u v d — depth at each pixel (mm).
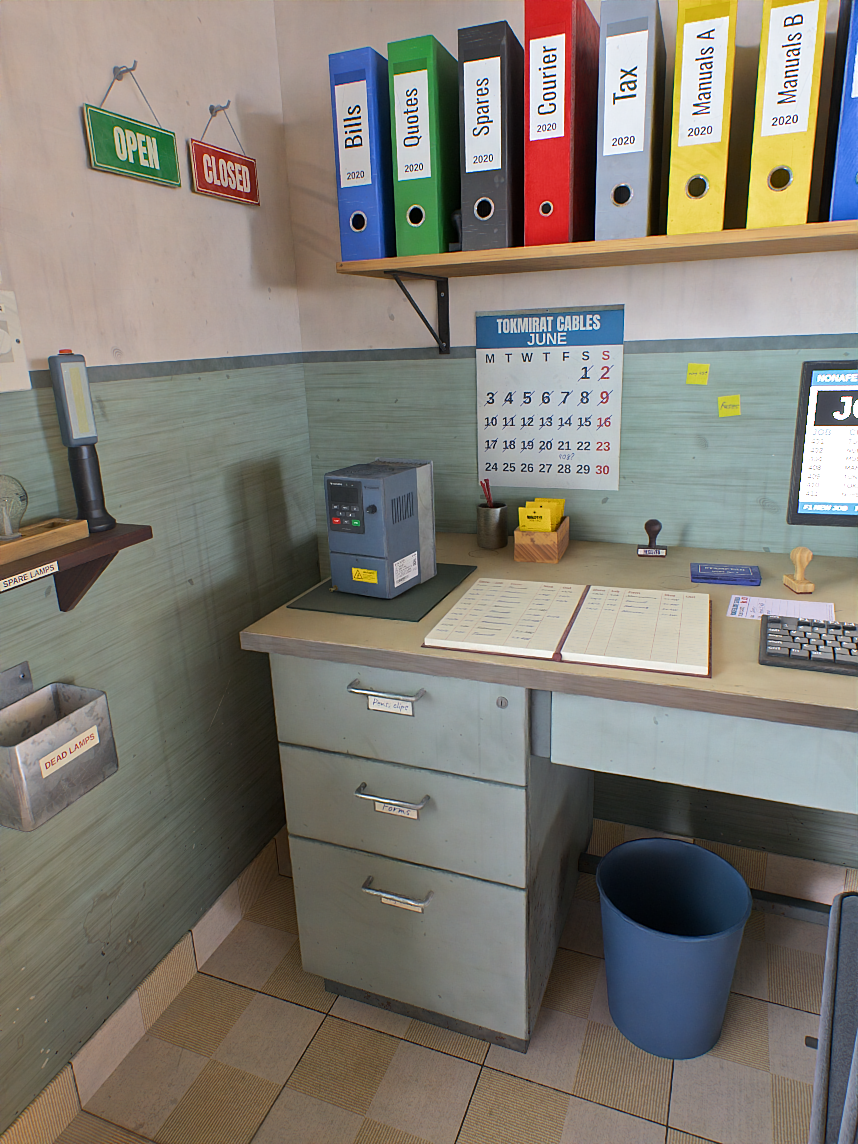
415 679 1139
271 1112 1253
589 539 1621
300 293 1710
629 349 1484
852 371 1209
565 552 1539
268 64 1551
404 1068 1318
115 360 1230
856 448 1238
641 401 1503
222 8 1408
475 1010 1282
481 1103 1253
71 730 1057
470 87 1186
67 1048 1242
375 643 1123
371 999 1439
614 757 1053
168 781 1426
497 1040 1349
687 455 1499
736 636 1095
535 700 1094
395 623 1198
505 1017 1261
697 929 1444
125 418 1259
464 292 1572
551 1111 1236
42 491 1118
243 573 1599
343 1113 1246
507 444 1626
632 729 1031
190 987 1502
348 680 1186
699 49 1062
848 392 1219
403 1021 1409
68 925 1225
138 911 1376
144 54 1240
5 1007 1124
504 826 1154
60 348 1129
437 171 1246
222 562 1530
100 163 1148
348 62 1244
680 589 1298
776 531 1478
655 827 1754
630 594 1242
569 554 1525
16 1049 1148
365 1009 1437
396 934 1300
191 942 1514
